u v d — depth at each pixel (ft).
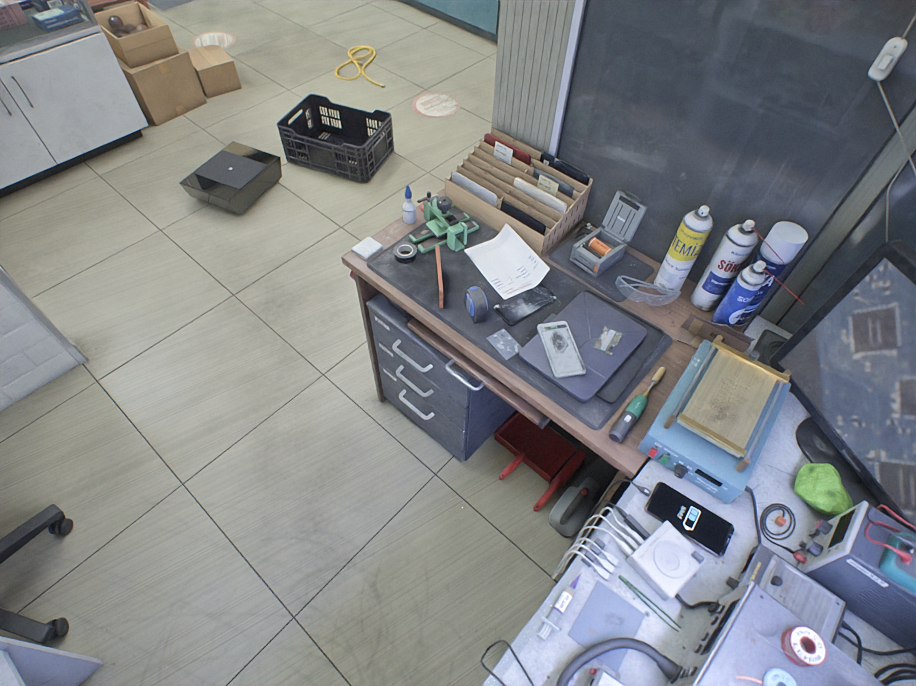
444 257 4.565
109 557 5.388
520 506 5.804
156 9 12.861
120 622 5.044
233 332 7.119
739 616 2.553
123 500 5.738
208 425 6.294
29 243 8.022
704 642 2.658
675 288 4.321
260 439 6.203
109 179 8.973
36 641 4.654
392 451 6.153
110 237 8.142
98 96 8.628
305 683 4.792
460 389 4.731
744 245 3.726
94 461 5.993
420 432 6.308
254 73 11.170
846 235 3.487
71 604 5.126
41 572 5.291
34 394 6.484
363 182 9.016
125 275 7.682
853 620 2.960
